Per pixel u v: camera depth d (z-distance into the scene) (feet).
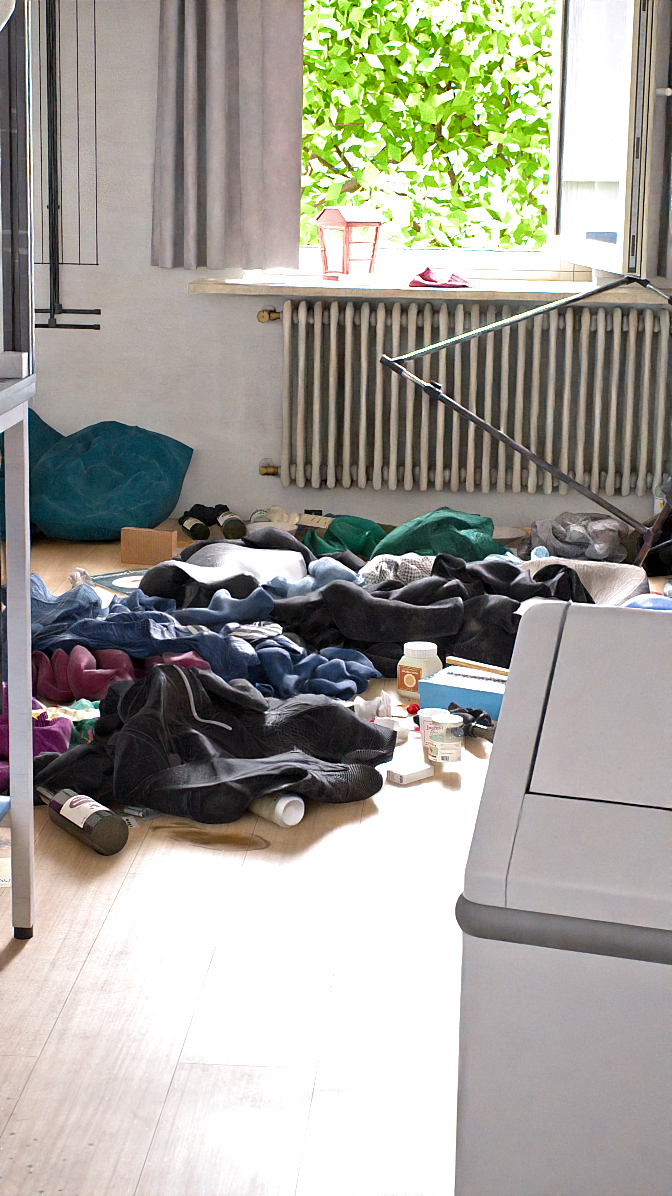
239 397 23.126
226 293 21.969
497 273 23.417
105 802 13.260
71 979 10.598
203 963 10.833
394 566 19.012
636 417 22.895
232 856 12.455
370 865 12.342
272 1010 10.264
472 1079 5.957
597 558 20.676
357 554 21.042
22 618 10.749
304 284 22.113
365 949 11.058
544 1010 5.841
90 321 23.058
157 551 20.812
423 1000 10.415
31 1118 9.093
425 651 15.963
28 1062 9.641
